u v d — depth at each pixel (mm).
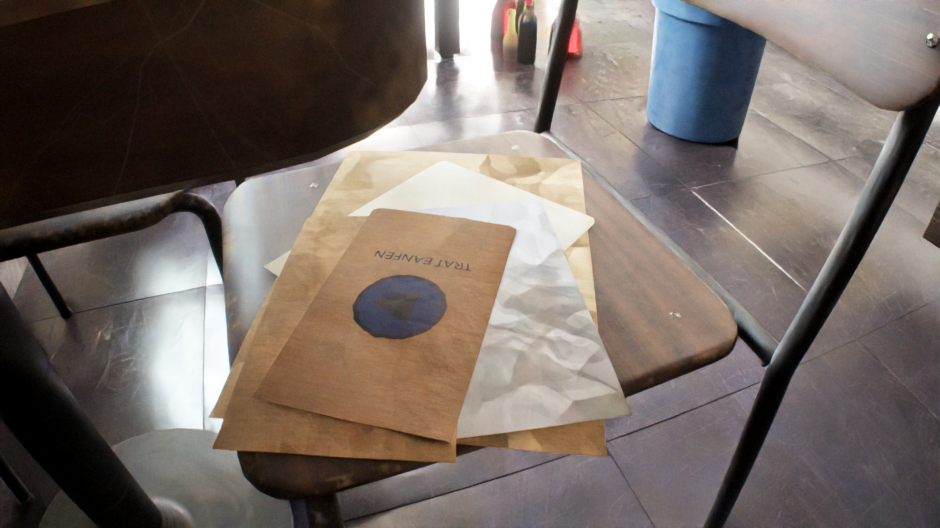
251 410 353
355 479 319
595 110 1864
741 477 506
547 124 718
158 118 59
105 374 925
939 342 992
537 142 664
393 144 1646
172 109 59
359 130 74
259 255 487
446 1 2116
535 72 2152
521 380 376
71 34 50
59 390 472
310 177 596
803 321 383
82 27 50
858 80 316
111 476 543
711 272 1183
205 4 54
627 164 1564
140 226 551
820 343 1007
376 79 72
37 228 523
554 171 606
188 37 56
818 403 891
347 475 319
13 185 56
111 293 1104
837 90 2167
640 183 1480
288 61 62
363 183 583
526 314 428
